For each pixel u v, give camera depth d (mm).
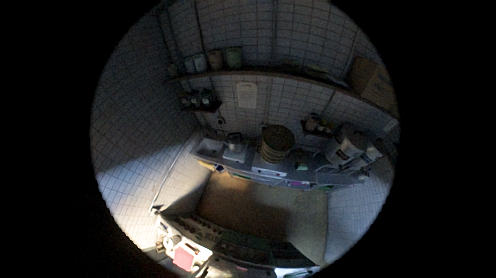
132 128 398
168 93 652
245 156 998
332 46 272
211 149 1298
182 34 390
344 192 852
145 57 342
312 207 1138
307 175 819
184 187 1000
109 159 233
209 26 354
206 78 671
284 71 398
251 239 787
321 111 609
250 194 1439
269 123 885
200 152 1208
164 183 698
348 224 515
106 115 209
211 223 1030
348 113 510
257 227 1059
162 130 669
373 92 208
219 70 459
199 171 1336
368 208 372
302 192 1354
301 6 181
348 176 696
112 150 258
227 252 508
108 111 218
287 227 1000
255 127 983
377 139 367
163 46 429
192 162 1154
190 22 325
